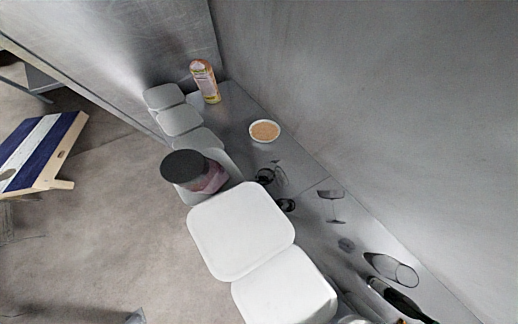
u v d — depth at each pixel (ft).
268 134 2.431
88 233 4.085
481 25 0.618
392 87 0.995
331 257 1.834
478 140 0.823
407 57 0.852
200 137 2.011
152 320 3.365
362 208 2.075
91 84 2.196
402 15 0.773
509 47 0.599
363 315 1.371
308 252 1.855
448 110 0.847
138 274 3.712
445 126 0.898
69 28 1.645
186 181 0.733
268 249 0.975
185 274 3.717
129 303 3.484
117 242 3.998
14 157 4.228
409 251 1.866
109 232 4.097
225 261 0.946
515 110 0.674
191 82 2.958
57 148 4.399
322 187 2.196
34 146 4.456
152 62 2.323
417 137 1.053
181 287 3.611
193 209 1.070
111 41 1.895
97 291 3.572
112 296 3.535
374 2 0.826
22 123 5.140
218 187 1.145
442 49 0.736
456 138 0.891
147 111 3.063
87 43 1.810
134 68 2.278
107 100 2.501
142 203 4.419
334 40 1.109
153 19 1.901
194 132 2.044
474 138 0.831
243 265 0.938
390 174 1.424
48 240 4.011
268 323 0.879
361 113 1.287
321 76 1.387
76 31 1.687
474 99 0.749
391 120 1.125
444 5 0.659
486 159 0.842
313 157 2.401
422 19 0.730
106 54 1.982
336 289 1.288
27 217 4.246
